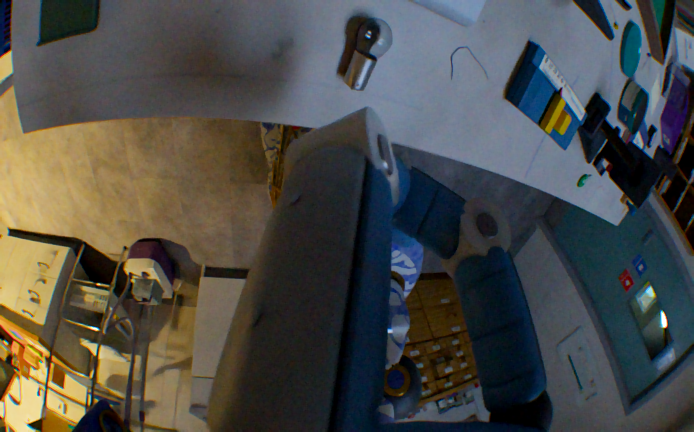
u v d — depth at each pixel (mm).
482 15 134
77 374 653
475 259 61
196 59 123
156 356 1368
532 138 224
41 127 85
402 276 476
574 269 1682
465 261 63
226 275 1605
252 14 116
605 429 891
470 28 142
